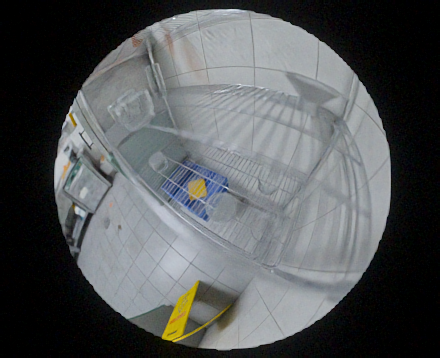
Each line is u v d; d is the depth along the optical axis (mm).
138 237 941
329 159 335
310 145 360
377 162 84
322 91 104
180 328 167
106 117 330
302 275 55
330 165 348
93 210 1068
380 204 61
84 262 549
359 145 166
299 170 485
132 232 971
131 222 1040
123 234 953
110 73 197
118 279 607
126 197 1242
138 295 548
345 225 164
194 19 107
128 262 766
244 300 468
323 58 99
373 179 97
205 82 389
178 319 252
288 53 155
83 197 857
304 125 321
